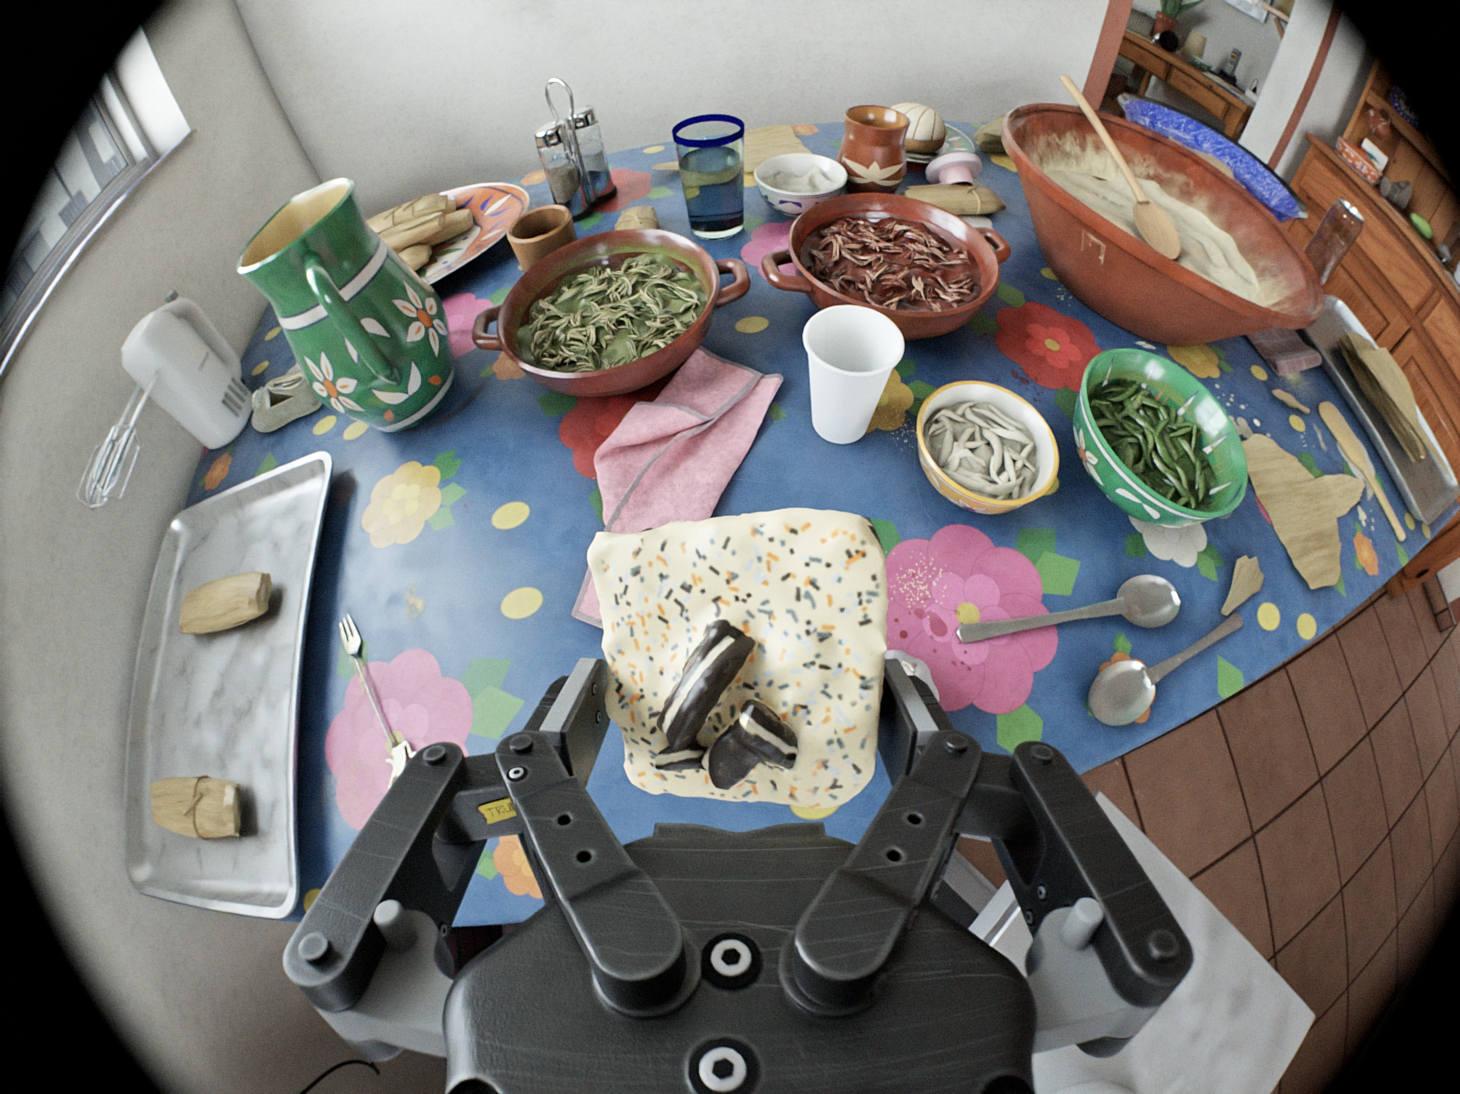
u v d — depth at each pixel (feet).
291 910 0.770
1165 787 2.986
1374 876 2.215
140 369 1.034
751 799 0.432
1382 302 2.750
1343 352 1.486
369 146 2.437
